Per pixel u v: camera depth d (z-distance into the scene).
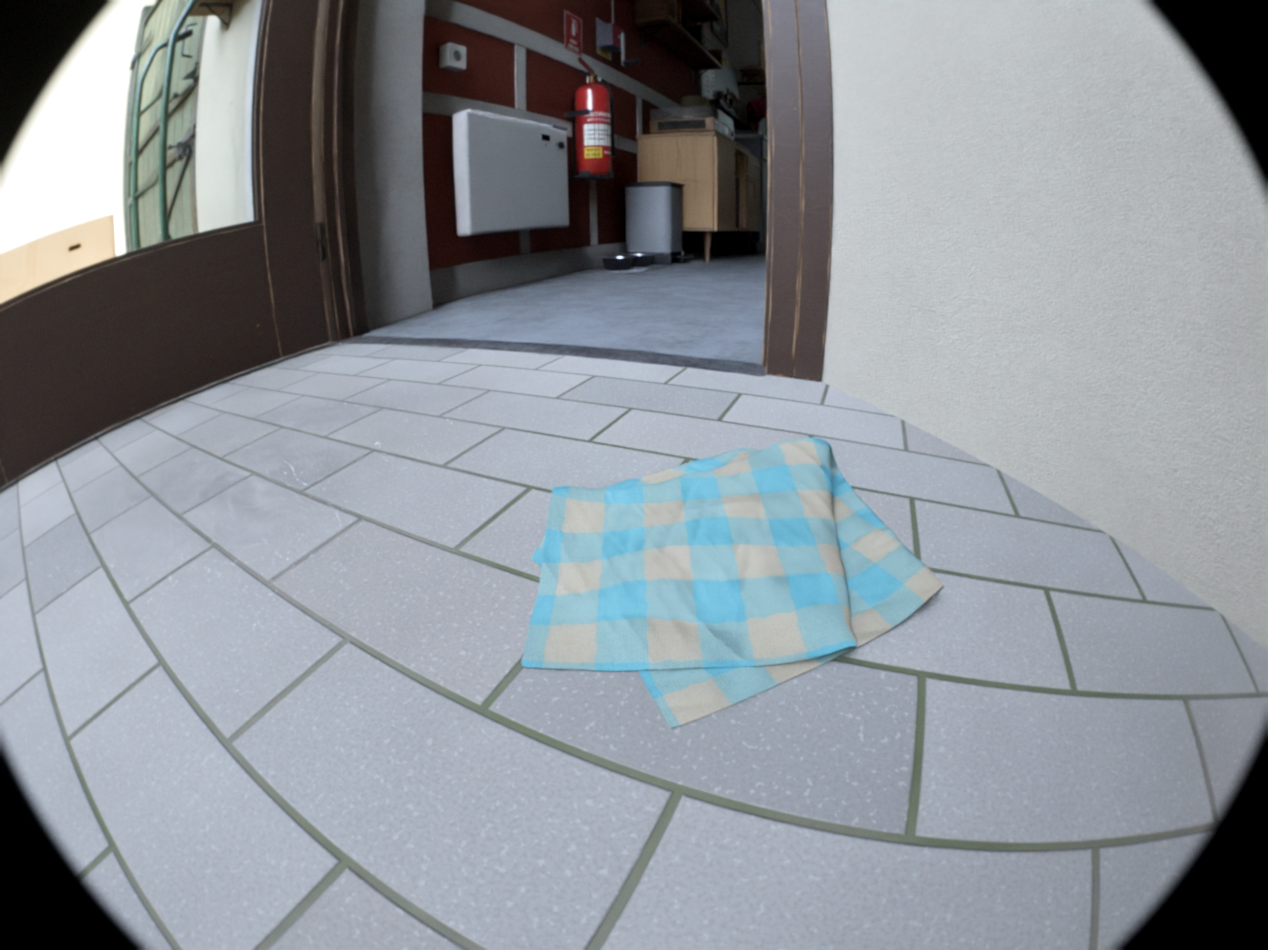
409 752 0.206
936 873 0.137
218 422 0.628
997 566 0.315
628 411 0.603
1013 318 0.403
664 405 0.620
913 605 0.278
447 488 0.442
